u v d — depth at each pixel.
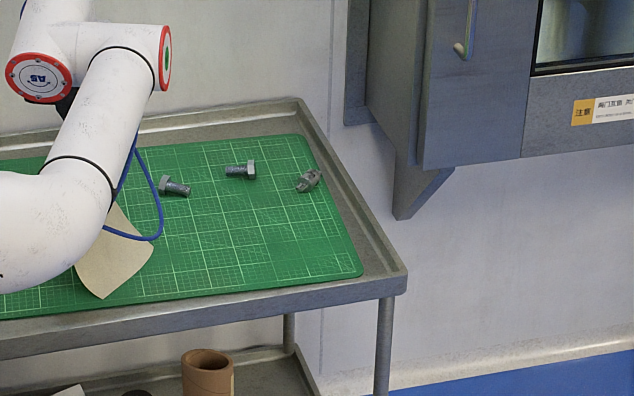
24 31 1.547
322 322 2.732
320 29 2.369
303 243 2.040
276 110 2.391
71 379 2.627
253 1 2.303
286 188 2.177
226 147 2.287
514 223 2.738
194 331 2.651
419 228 2.674
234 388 2.618
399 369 2.864
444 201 2.656
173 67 2.327
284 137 2.322
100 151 1.309
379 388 2.064
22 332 1.797
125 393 2.547
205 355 2.448
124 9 2.243
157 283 1.941
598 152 2.702
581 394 2.848
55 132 2.281
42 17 1.555
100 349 2.608
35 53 1.514
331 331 2.753
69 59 1.534
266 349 2.685
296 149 2.287
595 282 2.893
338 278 1.964
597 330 2.973
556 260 2.826
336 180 2.205
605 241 2.837
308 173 2.166
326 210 2.123
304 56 2.389
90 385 2.595
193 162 2.241
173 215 2.098
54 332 1.803
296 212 2.115
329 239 2.052
